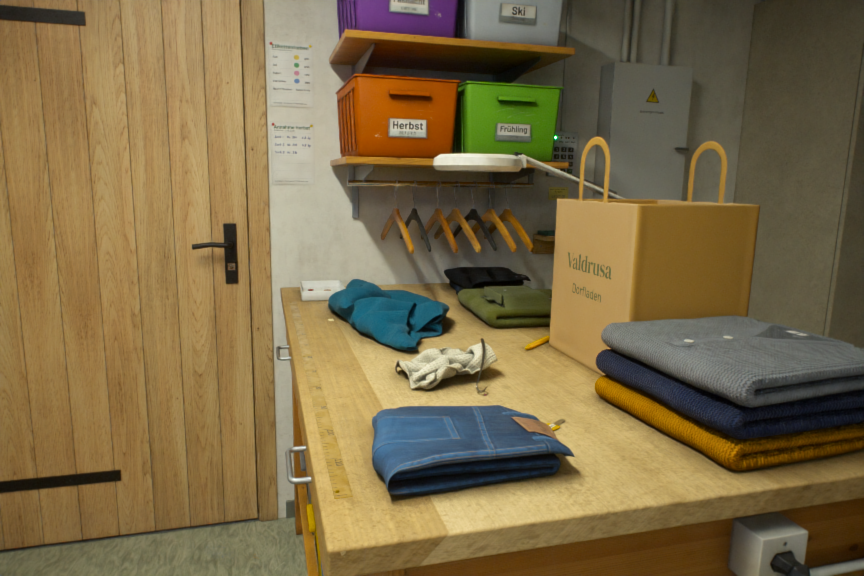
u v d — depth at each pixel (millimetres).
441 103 1760
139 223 1983
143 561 2016
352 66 2055
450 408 908
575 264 1277
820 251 2173
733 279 1141
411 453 729
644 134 2293
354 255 2185
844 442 853
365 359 1272
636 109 2266
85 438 2057
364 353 1316
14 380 1968
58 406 2017
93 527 2116
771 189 2373
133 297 2018
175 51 1922
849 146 2057
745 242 1134
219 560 2029
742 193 2517
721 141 2502
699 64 2413
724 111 2481
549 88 1833
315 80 2045
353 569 626
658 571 787
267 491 2244
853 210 2084
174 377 2098
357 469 789
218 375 2137
